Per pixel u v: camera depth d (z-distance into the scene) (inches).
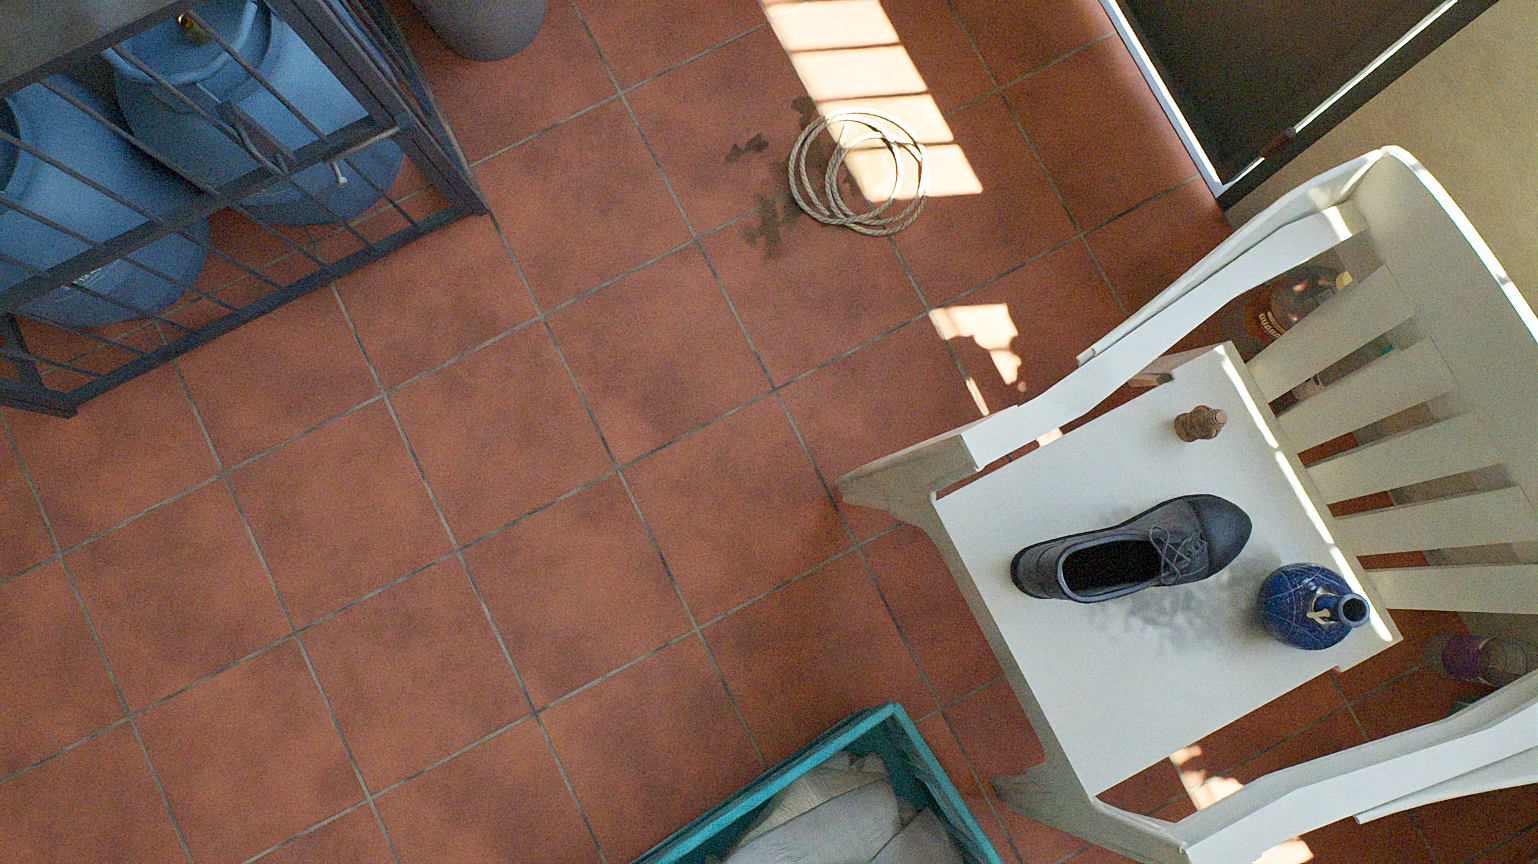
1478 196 49.82
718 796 66.28
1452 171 50.58
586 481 68.75
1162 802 66.13
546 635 67.55
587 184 71.22
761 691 67.06
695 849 65.74
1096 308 70.03
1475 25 45.52
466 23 66.26
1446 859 65.64
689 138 71.59
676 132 71.64
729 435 69.08
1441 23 47.11
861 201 71.00
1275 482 49.47
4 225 56.00
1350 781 39.80
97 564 68.22
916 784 66.17
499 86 72.10
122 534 68.45
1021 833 65.93
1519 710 40.24
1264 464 49.57
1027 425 41.52
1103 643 48.59
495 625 67.64
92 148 58.22
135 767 66.64
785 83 72.04
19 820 66.27
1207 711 48.20
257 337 70.02
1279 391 49.10
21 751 66.79
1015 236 70.66
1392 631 48.60
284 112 57.61
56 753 66.77
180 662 67.43
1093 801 47.72
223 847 66.02
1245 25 60.39
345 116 60.11
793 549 68.16
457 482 68.78
